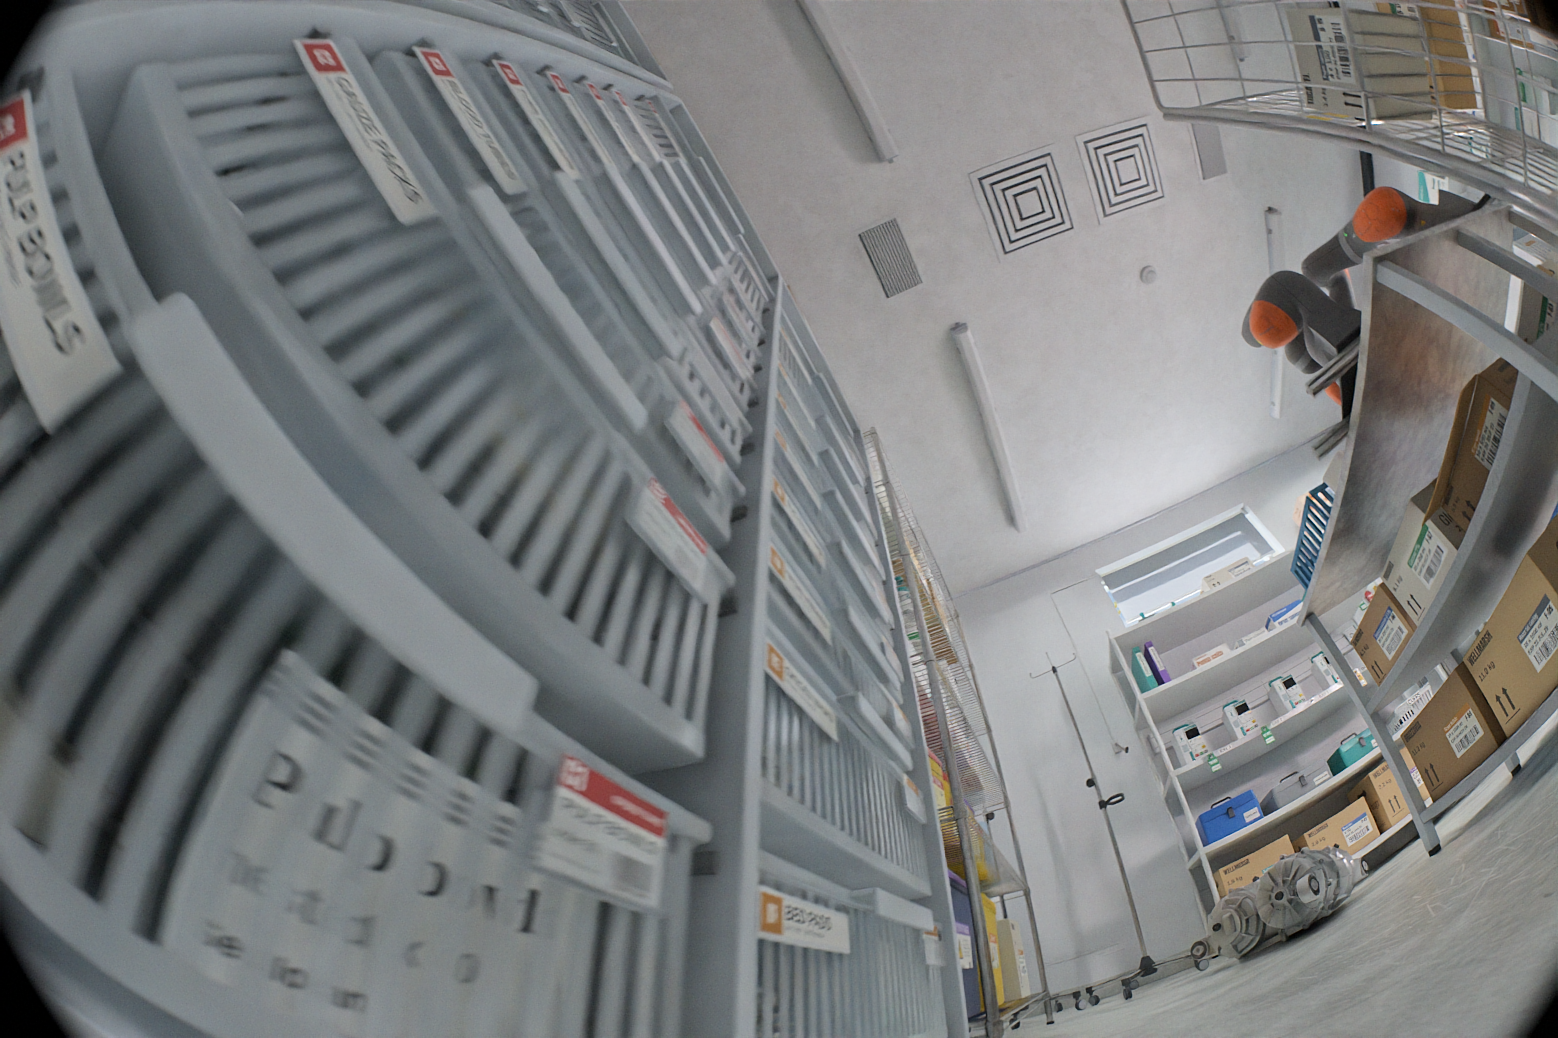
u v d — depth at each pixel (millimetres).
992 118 1923
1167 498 3265
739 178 2123
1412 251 513
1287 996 344
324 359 414
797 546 783
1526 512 418
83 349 60
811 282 2437
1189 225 2131
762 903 330
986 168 2067
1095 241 2250
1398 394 717
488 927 207
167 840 115
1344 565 1068
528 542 571
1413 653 686
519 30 457
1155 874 1832
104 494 209
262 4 105
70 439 168
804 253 2348
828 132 1998
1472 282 495
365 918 149
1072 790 2393
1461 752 489
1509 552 499
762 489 661
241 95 159
